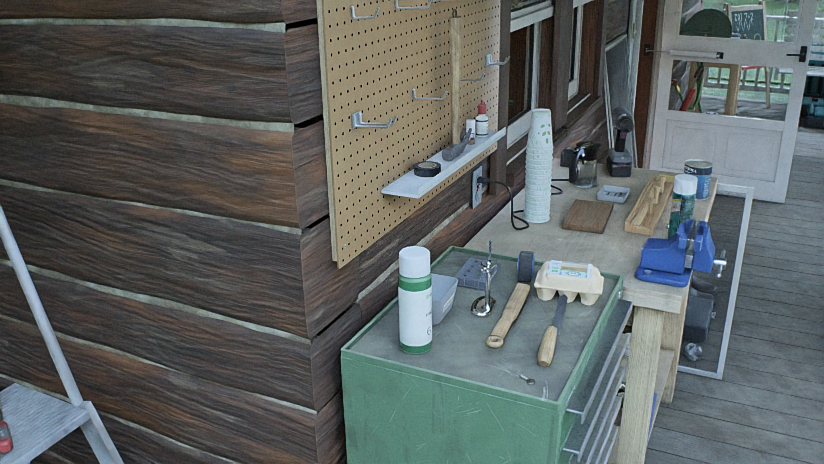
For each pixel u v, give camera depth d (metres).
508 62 2.216
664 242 1.898
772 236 4.399
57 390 1.933
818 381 2.999
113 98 1.461
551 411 1.341
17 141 1.644
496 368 1.459
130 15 1.366
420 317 1.478
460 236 2.148
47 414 1.604
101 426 1.648
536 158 2.164
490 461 1.445
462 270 1.818
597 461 1.653
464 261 1.923
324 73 1.347
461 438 1.457
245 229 1.428
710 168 2.361
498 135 1.964
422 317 1.480
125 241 1.589
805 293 3.715
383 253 1.714
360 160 1.490
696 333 3.286
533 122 2.141
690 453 2.612
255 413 1.603
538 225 2.218
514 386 1.401
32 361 1.931
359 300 1.657
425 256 1.441
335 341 1.558
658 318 1.867
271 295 1.459
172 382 1.693
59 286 1.760
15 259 1.544
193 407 1.689
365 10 1.416
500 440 1.416
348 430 1.588
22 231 1.753
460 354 1.509
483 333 1.585
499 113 2.211
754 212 4.766
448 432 1.466
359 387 1.529
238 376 1.583
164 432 1.779
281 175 1.337
